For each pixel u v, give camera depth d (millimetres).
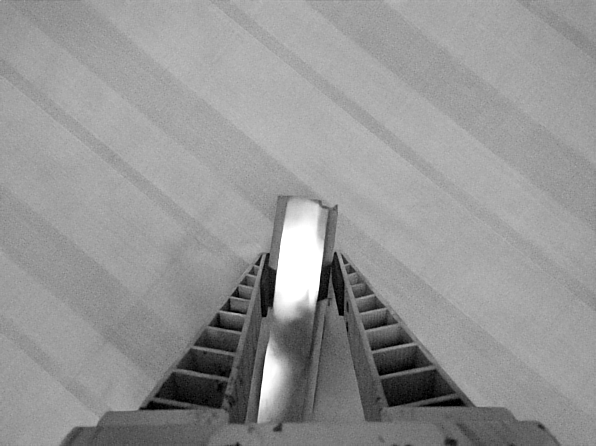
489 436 52
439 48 183
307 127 182
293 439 52
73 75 185
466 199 180
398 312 178
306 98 183
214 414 74
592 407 175
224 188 181
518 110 181
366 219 180
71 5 186
